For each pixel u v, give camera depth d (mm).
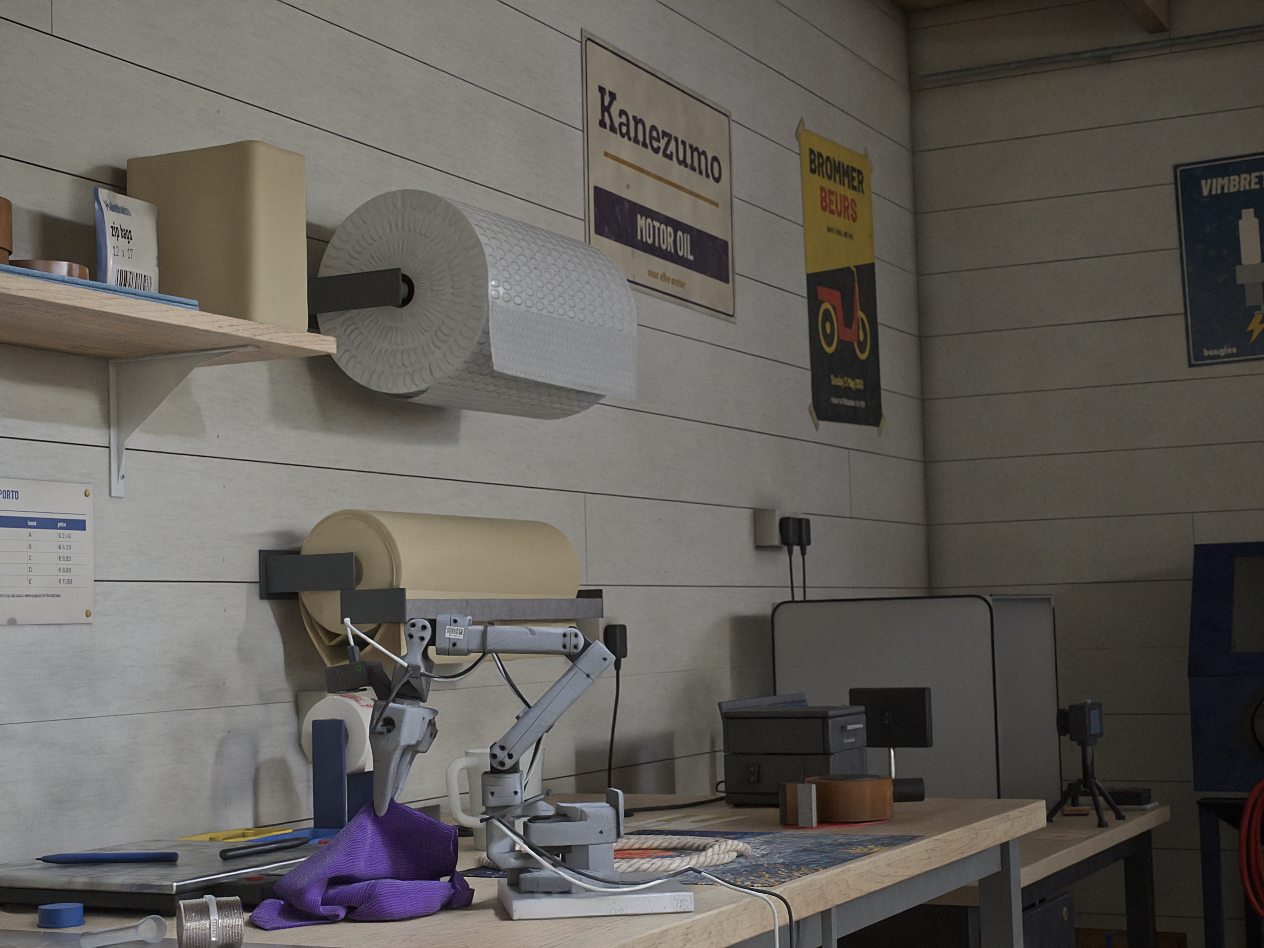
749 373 3863
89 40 2254
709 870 2068
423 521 2530
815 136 4244
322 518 2597
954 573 4720
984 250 4727
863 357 4429
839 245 4335
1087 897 4546
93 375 2229
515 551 2676
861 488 4374
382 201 2527
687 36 3695
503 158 3066
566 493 3184
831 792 2498
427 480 2825
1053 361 4642
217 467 2412
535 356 2553
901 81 4772
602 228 3343
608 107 3387
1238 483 4446
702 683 3596
